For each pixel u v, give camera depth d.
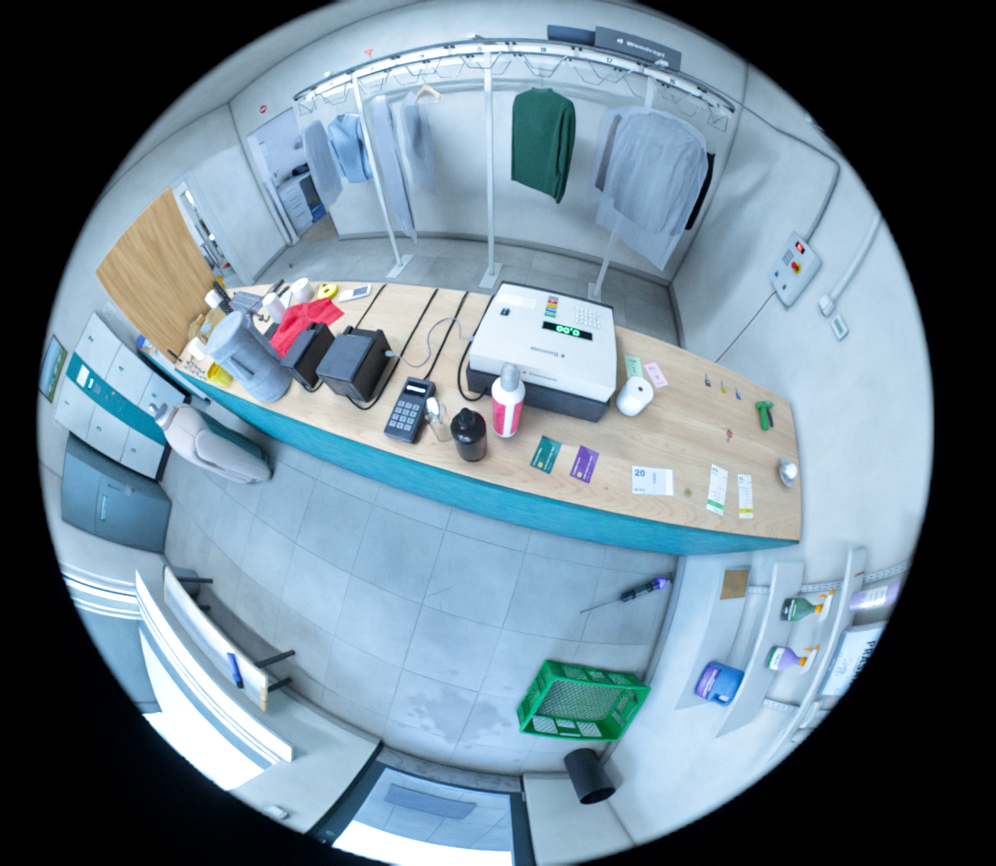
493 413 0.612
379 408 0.738
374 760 0.657
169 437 0.850
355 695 1.022
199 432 0.960
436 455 0.683
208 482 1.557
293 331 0.876
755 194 0.702
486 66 0.613
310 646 1.142
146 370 1.198
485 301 0.889
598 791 0.410
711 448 0.665
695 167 0.646
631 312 2.100
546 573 1.362
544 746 0.863
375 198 2.194
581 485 0.644
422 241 2.581
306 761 0.390
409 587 1.341
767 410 0.692
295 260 2.699
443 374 0.775
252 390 0.665
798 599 0.335
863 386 0.273
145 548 0.989
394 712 0.989
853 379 0.328
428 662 1.157
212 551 1.331
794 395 0.697
